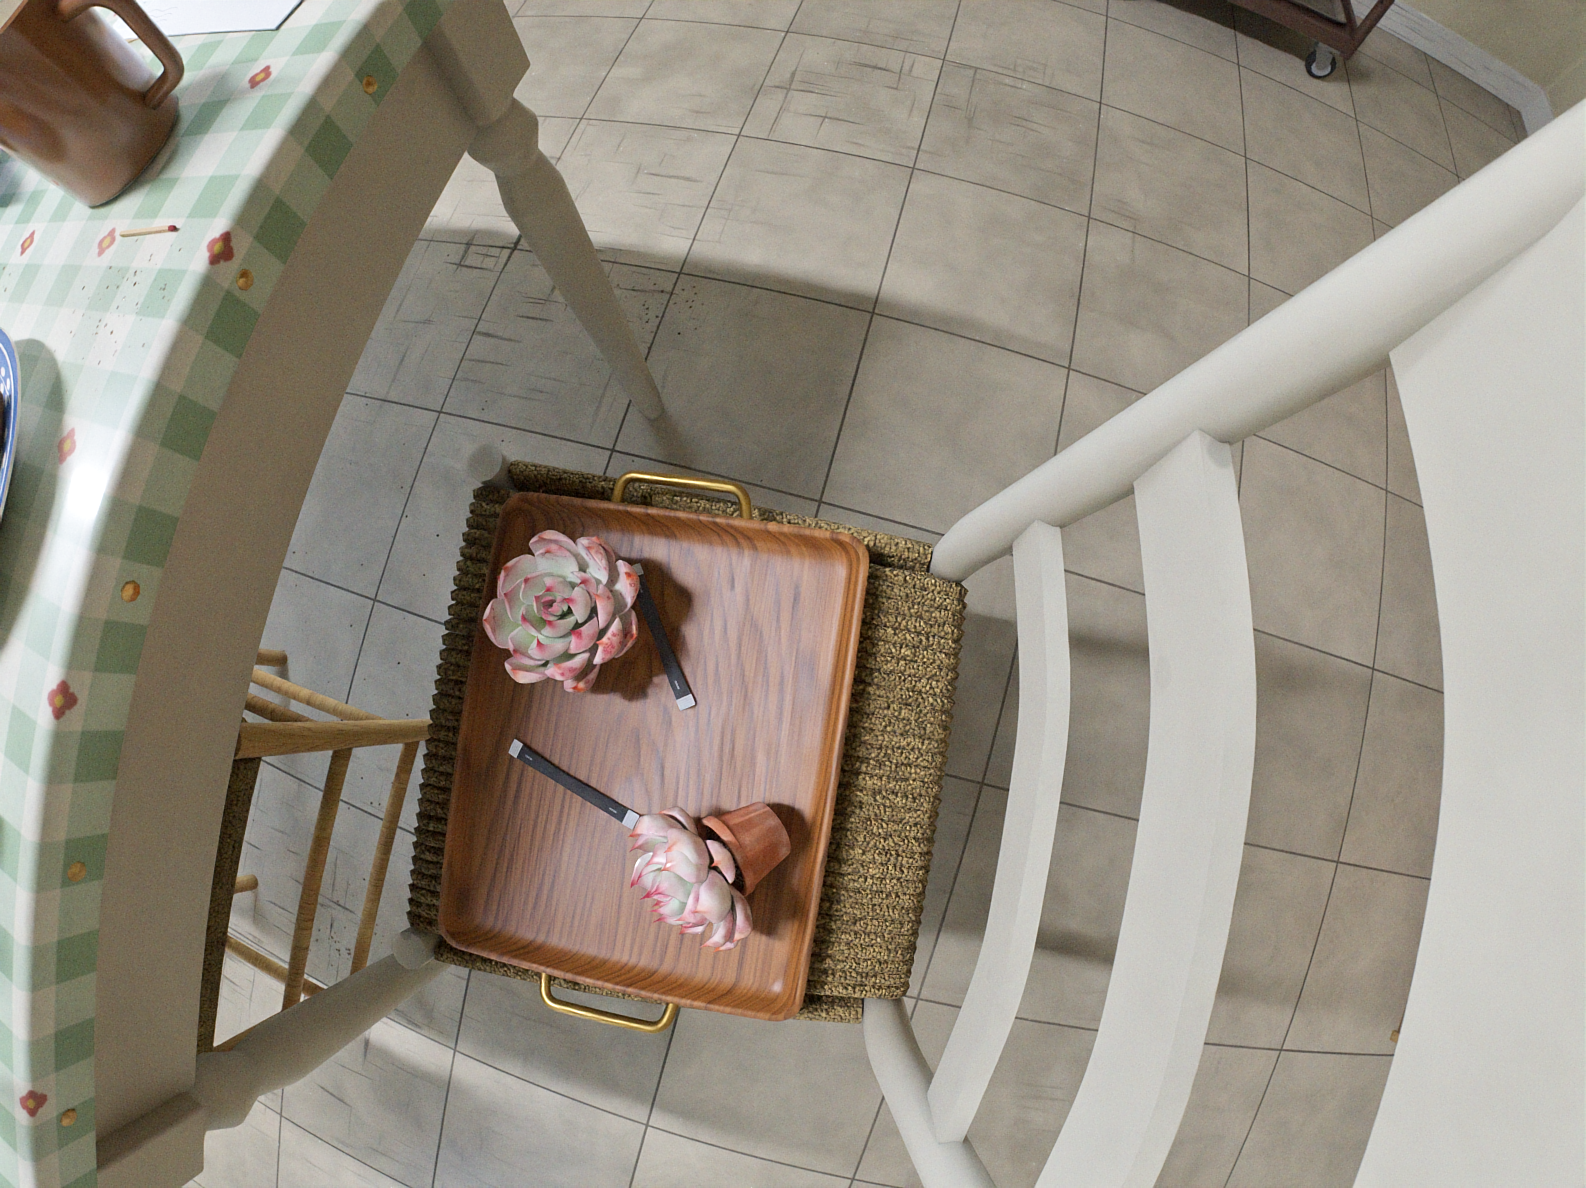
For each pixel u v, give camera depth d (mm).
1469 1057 83
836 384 987
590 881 453
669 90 1088
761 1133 833
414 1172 825
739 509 468
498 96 372
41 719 177
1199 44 1093
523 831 459
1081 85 1071
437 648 948
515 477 512
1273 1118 798
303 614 963
